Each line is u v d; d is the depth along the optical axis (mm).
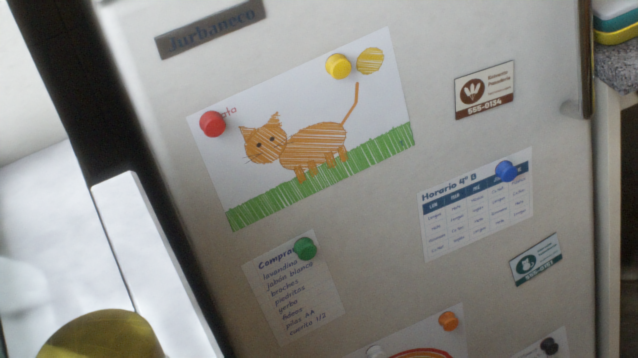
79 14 1329
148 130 837
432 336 1144
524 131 1019
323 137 912
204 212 903
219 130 841
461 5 894
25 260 672
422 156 978
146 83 804
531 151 1040
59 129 781
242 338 1016
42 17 1309
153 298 612
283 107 874
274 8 815
